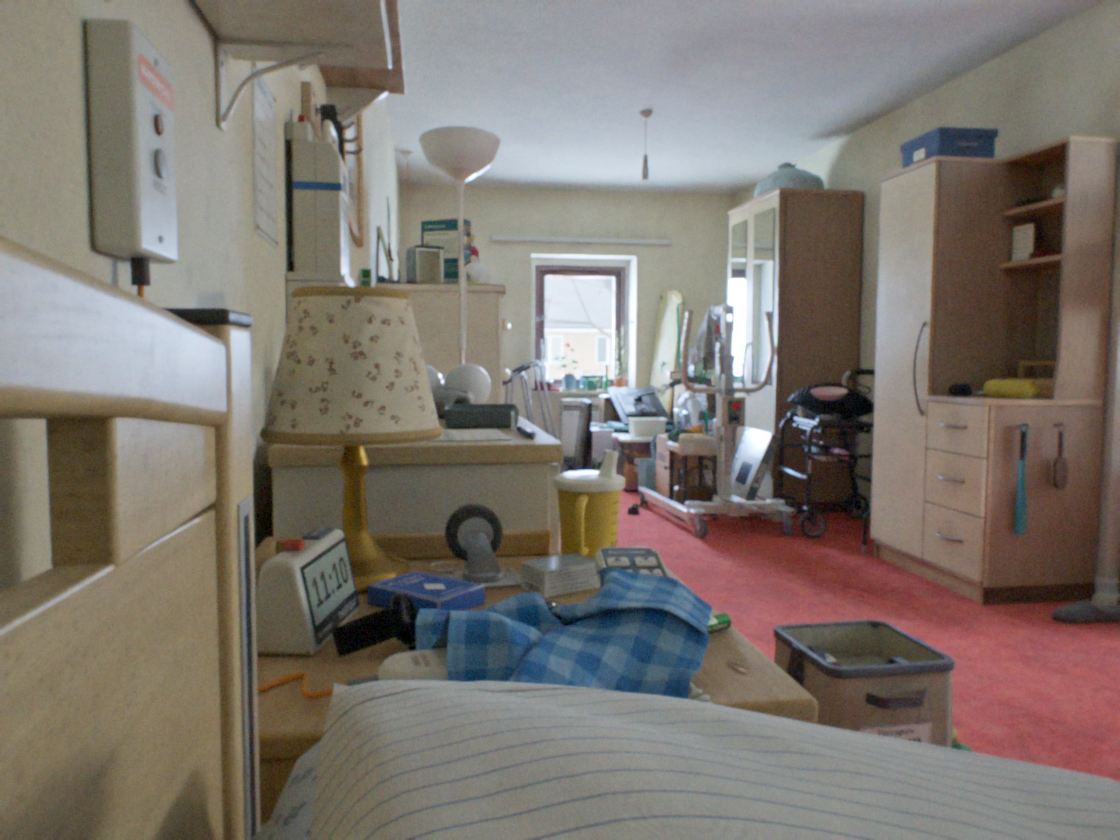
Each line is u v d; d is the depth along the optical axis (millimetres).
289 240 1308
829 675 1776
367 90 1817
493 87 4348
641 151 5692
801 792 192
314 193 1276
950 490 3399
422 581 816
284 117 1270
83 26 524
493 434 1151
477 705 237
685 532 4568
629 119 4926
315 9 777
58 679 237
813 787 198
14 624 213
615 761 189
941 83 4260
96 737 264
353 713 257
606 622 654
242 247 973
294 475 1017
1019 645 2789
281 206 1238
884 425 3886
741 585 3511
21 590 244
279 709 566
